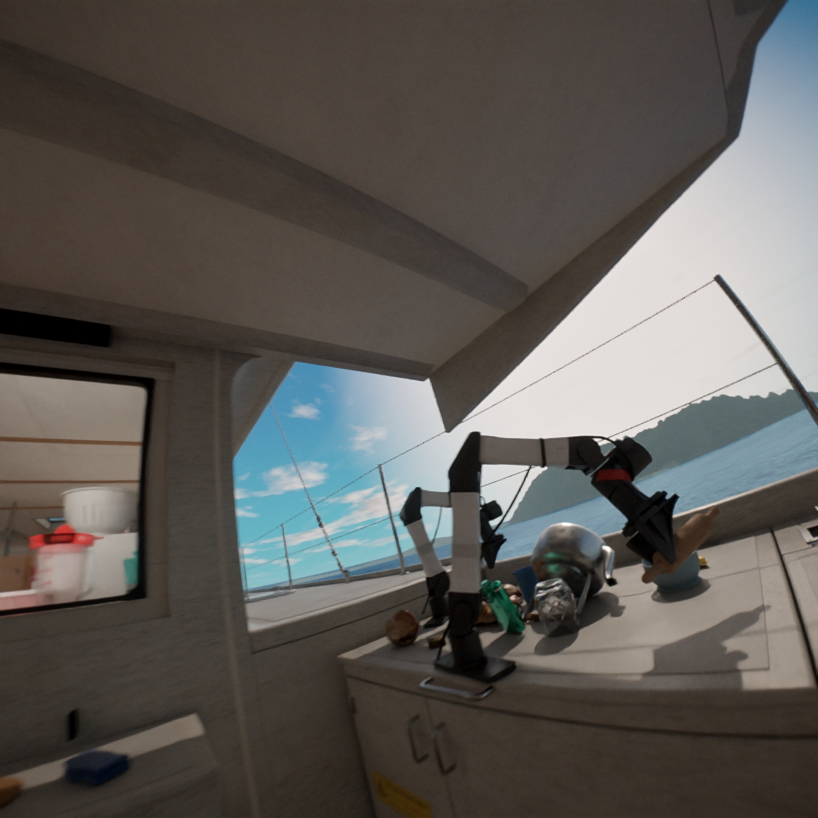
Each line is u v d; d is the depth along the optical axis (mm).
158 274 852
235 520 930
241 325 1138
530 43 572
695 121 778
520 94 668
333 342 1375
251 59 503
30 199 564
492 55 585
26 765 395
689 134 816
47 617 581
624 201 1025
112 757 390
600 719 362
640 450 592
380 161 757
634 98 705
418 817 575
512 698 465
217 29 447
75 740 486
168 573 757
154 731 534
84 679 548
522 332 1419
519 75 629
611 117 747
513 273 1258
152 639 664
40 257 680
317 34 496
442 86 627
